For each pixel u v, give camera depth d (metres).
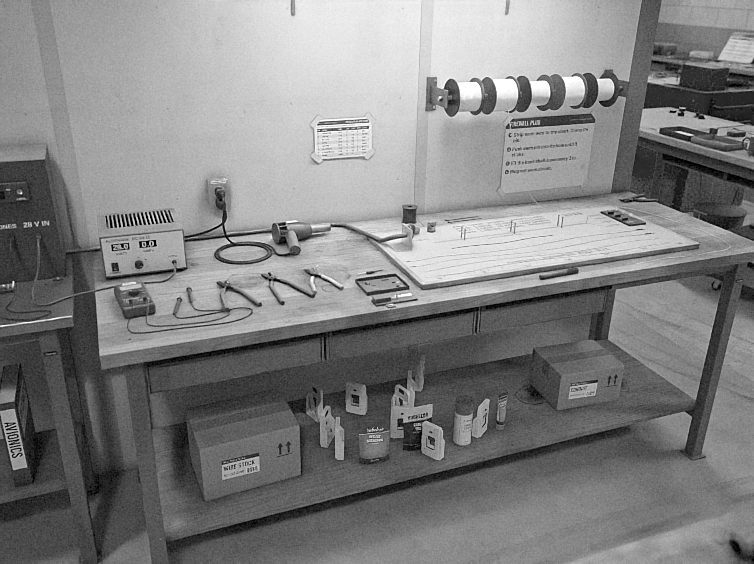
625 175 3.067
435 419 2.661
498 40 2.602
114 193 2.304
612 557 1.150
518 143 2.799
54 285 2.084
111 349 1.741
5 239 2.039
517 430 2.607
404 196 2.704
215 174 2.402
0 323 1.859
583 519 2.502
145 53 2.181
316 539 2.390
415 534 2.419
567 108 2.826
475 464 2.767
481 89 2.489
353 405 2.676
